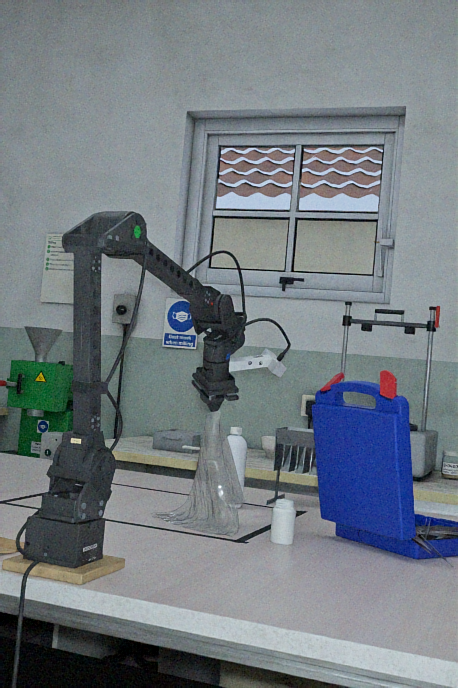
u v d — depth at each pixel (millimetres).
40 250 3755
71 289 3680
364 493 1747
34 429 3415
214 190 3650
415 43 3250
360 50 3321
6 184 3835
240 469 2144
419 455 2707
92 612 1273
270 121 3548
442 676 1093
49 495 1366
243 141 3611
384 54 3288
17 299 3780
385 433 1679
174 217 3546
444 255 3167
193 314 1783
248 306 3414
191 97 3553
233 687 2692
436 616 1299
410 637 1178
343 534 1872
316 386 3301
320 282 3464
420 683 1111
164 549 1599
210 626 1206
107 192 3659
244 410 3393
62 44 3780
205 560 1538
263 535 1823
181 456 2842
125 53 3670
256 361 1850
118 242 1383
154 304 3553
